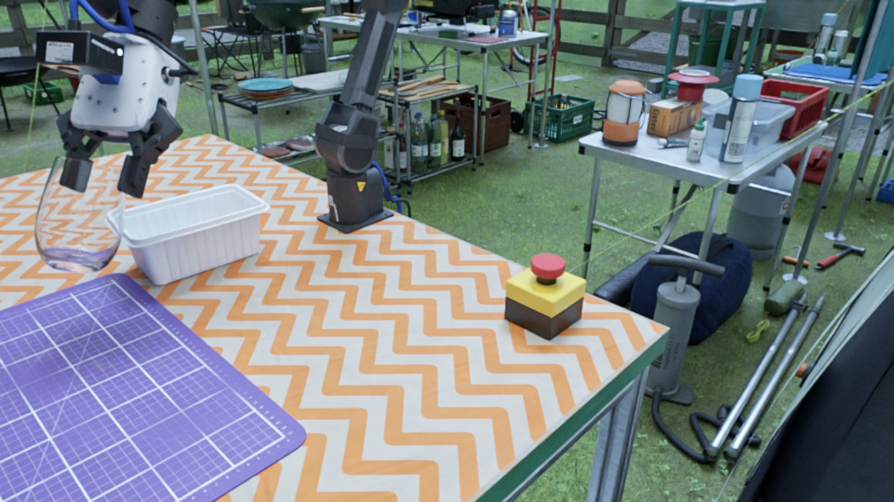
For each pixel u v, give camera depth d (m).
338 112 0.932
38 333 0.700
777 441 1.317
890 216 3.028
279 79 2.678
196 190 1.099
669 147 1.827
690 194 1.873
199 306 0.758
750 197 2.499
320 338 0.700
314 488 0.510
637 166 1.776
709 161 1.716
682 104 1.922
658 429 1.705
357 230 0.956
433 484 0.515
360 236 0.937
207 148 1.313
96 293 0.779
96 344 0.682
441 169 3.583
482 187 3.333
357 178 0.931
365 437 0.563
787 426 1.393
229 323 0.725
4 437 0.556
